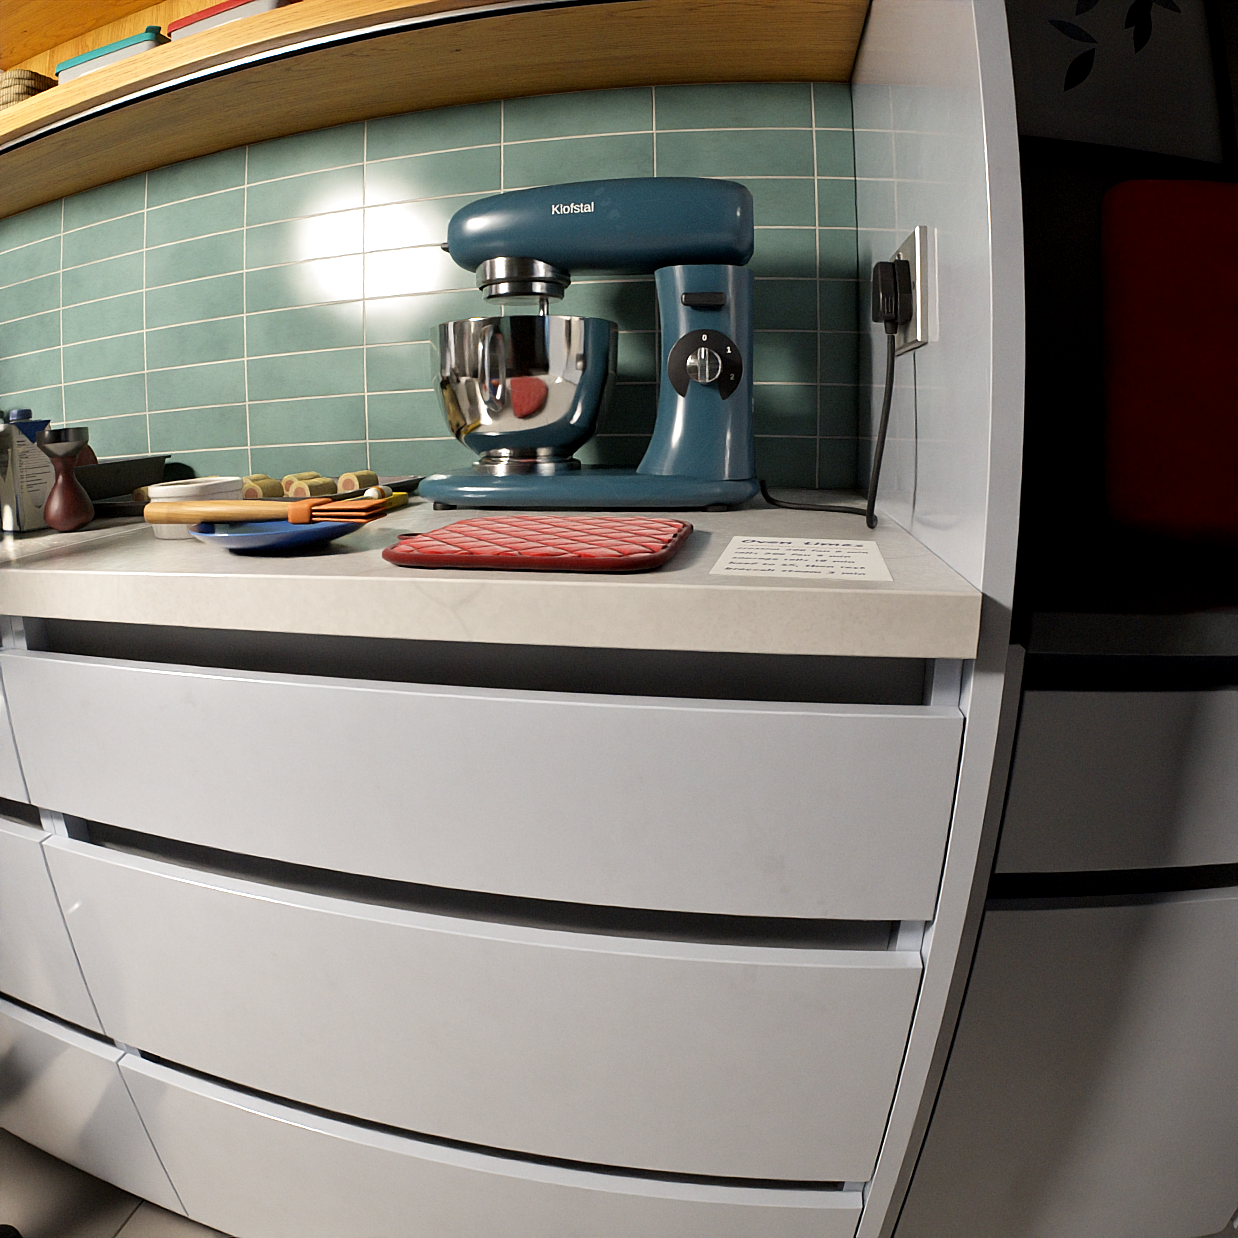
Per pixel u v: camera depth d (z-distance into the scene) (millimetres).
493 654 528
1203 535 603
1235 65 762
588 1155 560
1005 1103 607
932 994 477
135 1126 683
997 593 418
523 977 527
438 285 1017
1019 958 575
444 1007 547
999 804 551
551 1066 543
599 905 556
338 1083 591
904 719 442
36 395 1171
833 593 423
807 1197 549
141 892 583
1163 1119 585
